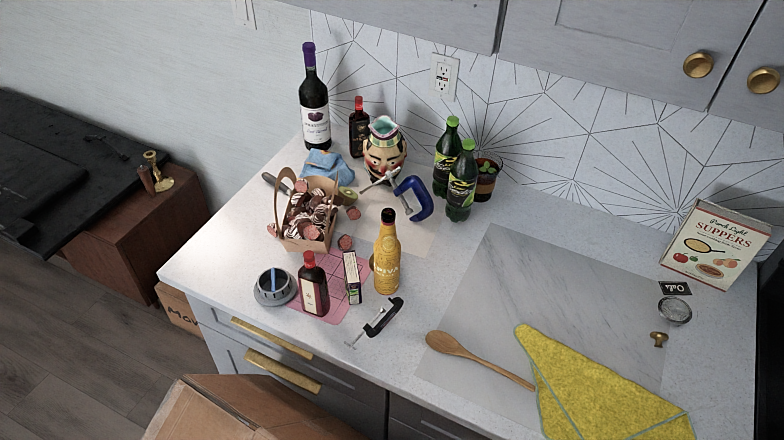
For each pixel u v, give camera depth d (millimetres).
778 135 1023
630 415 960
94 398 1910
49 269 2299
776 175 1074
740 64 677
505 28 785
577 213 1316
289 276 1113
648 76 738
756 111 704
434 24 832
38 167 1878
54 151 1997
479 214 1306
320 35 1360
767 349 1067
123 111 2017
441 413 981
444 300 1129
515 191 1365
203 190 2131
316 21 1337
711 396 995
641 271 1195
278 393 1146
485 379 1007
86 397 1912
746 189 1120
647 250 1238
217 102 1730
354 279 1068
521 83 1194
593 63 760
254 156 1830
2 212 1726
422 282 1160
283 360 1210
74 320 2128
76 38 1849
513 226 1281
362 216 1292
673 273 1193
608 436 933
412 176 1233
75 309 2164
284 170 1192
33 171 1863
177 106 1842
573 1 724
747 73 680
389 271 1074
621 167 1219
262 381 1165
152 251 1932
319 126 1385
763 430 955
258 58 1518
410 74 1315
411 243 1236
